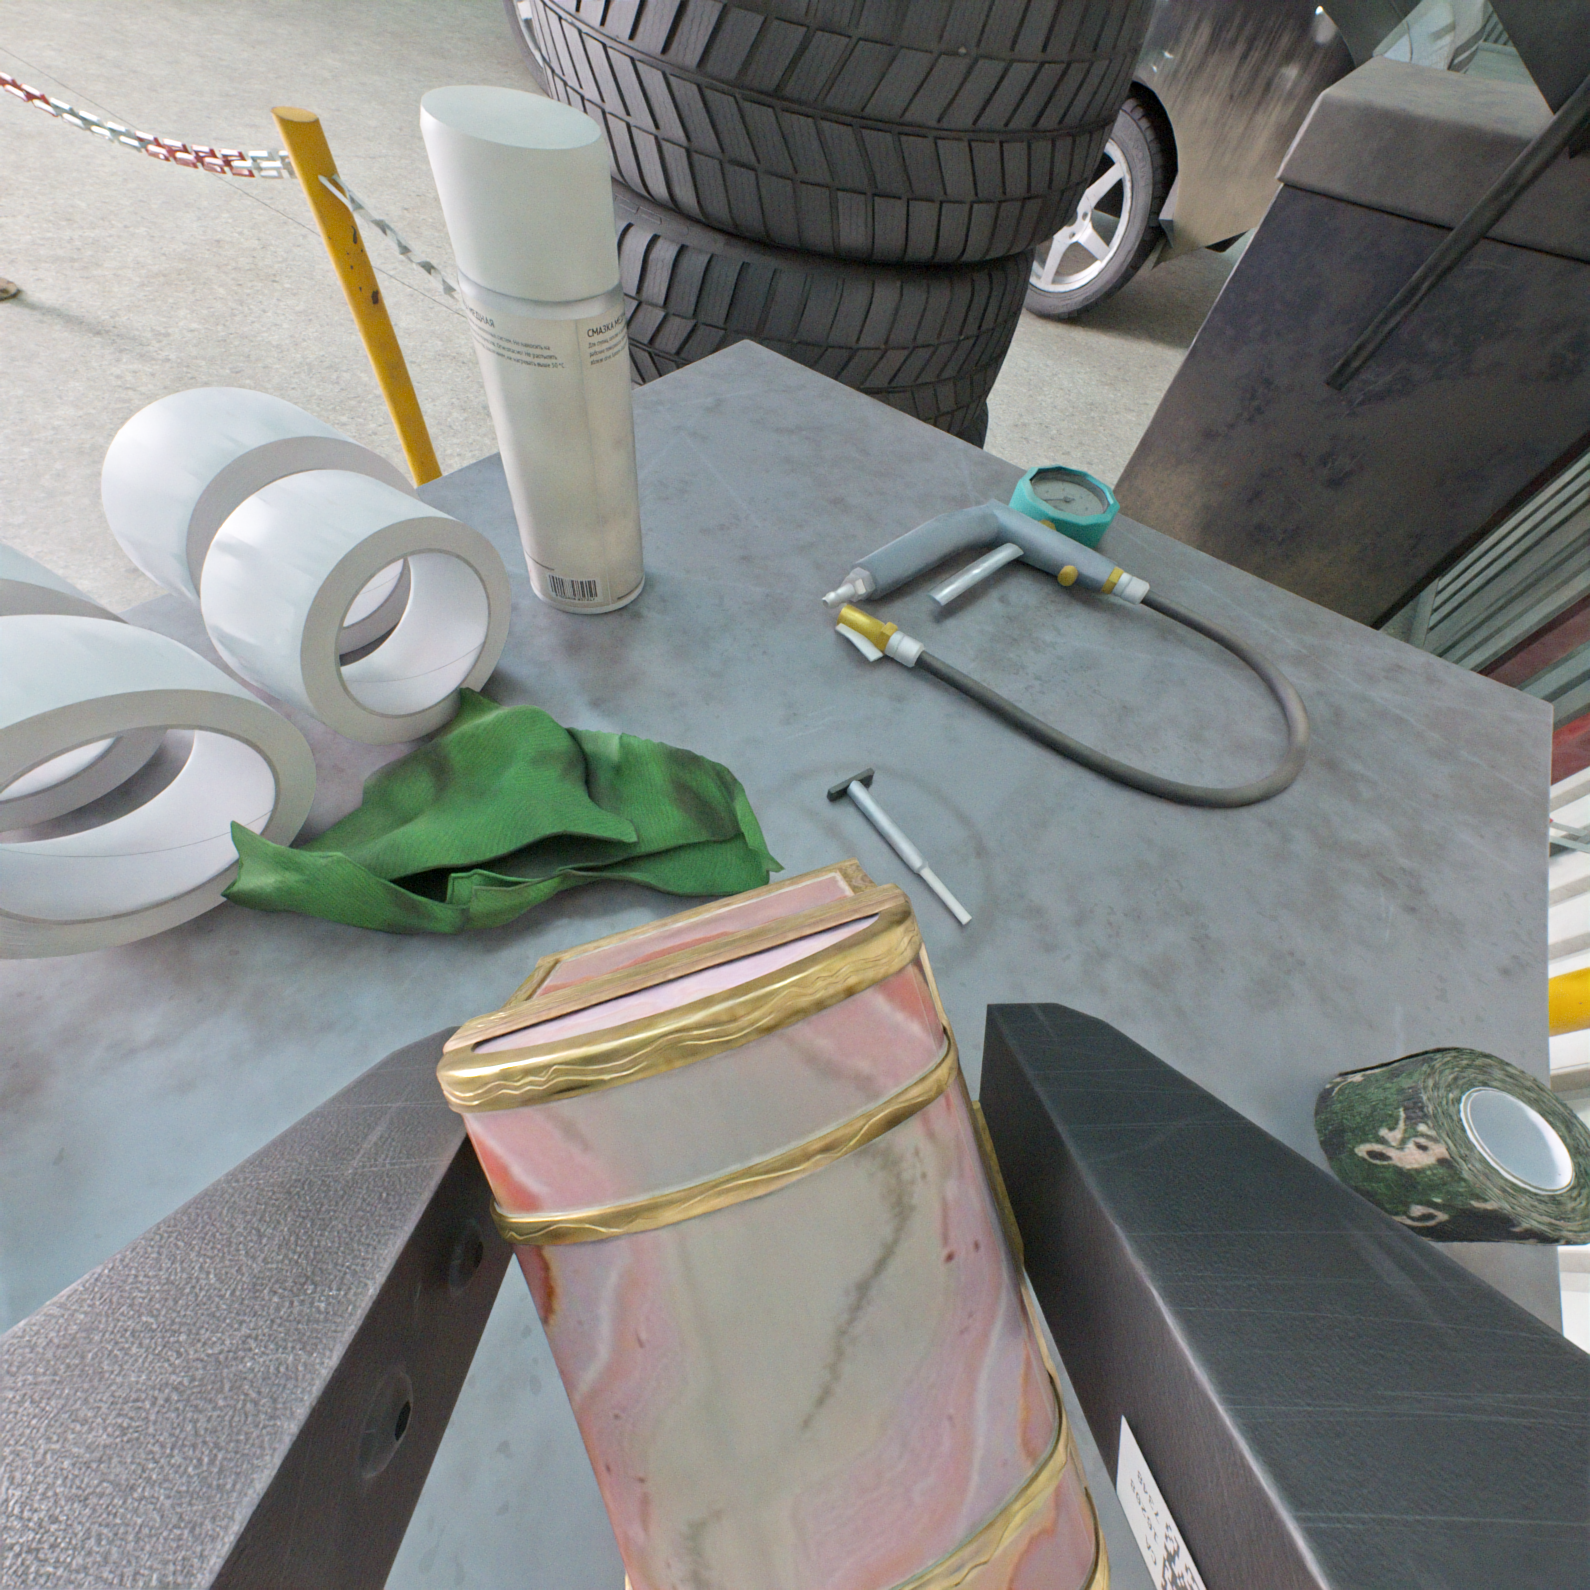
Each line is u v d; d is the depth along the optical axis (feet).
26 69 8.868
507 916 0.916
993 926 1.061
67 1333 0.188
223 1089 0.807
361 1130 0.249
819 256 2.856
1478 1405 0.172
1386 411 4.620
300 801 0.937
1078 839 1.177
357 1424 0.185
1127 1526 0.706
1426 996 1.094
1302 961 1.100
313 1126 0.251
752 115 2.437
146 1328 0.187
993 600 1.517
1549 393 4.233
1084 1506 0.269
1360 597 5.342
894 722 1.272
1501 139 3.778
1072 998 1.011
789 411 1.866
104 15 10.264
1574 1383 0.179
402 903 0.852
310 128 2.921
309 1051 0.839
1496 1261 0.893
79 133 8.212
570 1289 0.227
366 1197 0.221
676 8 2.326
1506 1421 0.170
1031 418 7.846
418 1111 0.257
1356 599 5.364
